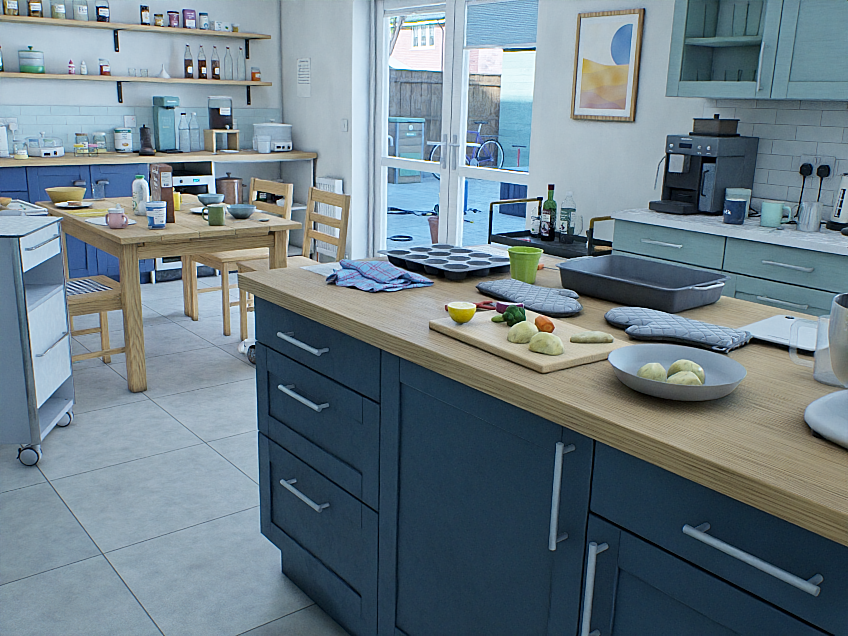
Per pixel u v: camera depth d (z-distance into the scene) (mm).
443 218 5761
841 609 1016
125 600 2280
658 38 4003
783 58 3213
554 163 4644
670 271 2086
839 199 3183
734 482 1075
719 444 1152
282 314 2059
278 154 6356
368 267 2124
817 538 1028
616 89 4222
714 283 1918
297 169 6795
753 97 3332
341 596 2027
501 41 5103
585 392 1344
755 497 1054
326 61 6314
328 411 1959
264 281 2077
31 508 2765
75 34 5828
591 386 1373
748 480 1059
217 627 2175
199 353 4449
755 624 1115
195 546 2560
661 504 1212
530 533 1456
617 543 1290
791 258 3016
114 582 2362
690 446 1142
